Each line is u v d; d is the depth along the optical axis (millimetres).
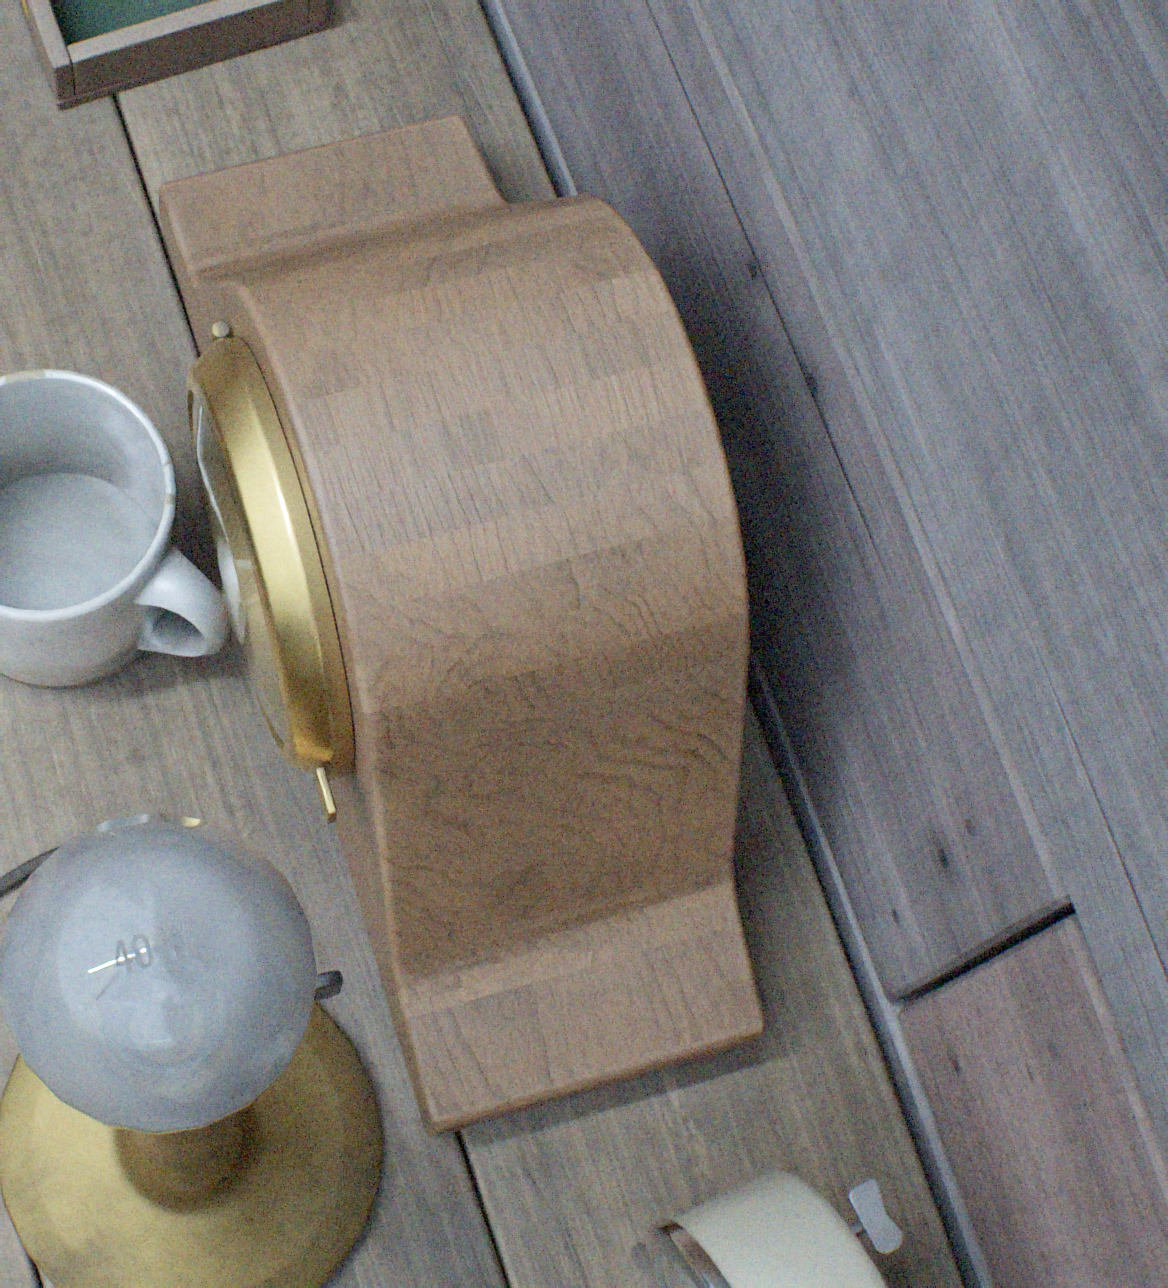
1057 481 581
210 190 884
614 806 747
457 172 880
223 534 816
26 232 926
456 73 949
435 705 693
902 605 706
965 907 723
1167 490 526
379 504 676
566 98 894
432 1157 822
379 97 945
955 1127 793
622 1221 816
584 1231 815
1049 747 631
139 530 883
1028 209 554
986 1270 804
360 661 682
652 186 825
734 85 724
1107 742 594
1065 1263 721
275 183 884
